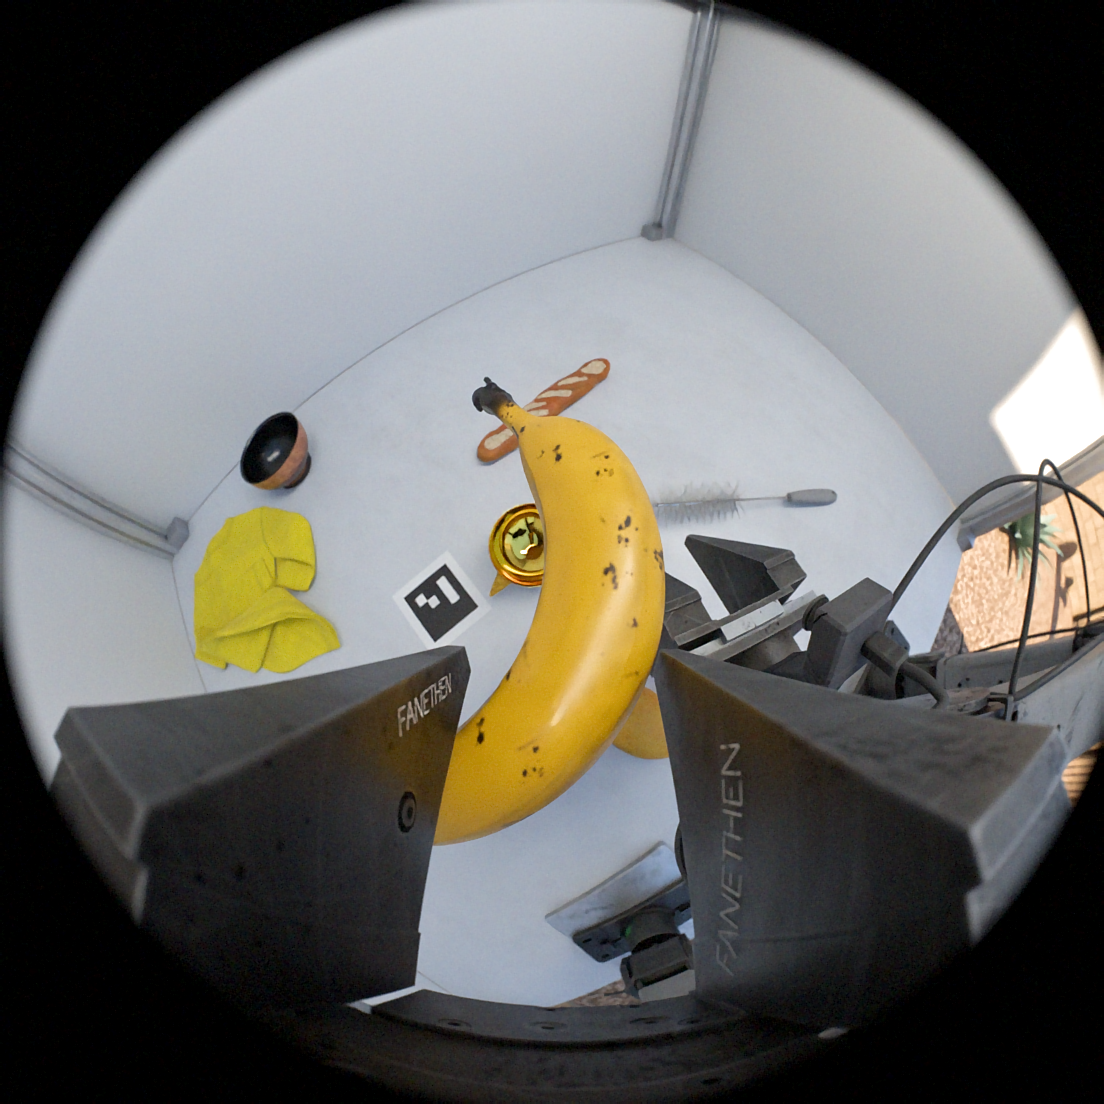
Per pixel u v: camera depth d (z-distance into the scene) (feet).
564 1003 2.193
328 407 1.620
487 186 1.221
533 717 0.251
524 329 1.771
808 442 1.627
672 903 0.954
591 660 0.261
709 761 0.177
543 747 0.243
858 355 1.704
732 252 1.916
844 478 1.578
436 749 0.223
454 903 0.991
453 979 0.814
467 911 0.981
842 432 1.669
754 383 1.720
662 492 1.401
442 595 1.367
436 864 1.050
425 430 1.573
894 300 1.191
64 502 0.453
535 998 0.791
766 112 0.730
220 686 1.189
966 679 0.634
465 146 0.925
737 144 1.098
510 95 0.712
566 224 1.745
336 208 0.866
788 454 1.597
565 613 0.280
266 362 1.254
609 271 1.972
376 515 1.453
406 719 0.181
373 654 1.292
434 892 1.003
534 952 0.915
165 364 0.758
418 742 0.193
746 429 1.624
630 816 1.144
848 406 1.736
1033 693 0.173
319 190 0.727
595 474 0.323
